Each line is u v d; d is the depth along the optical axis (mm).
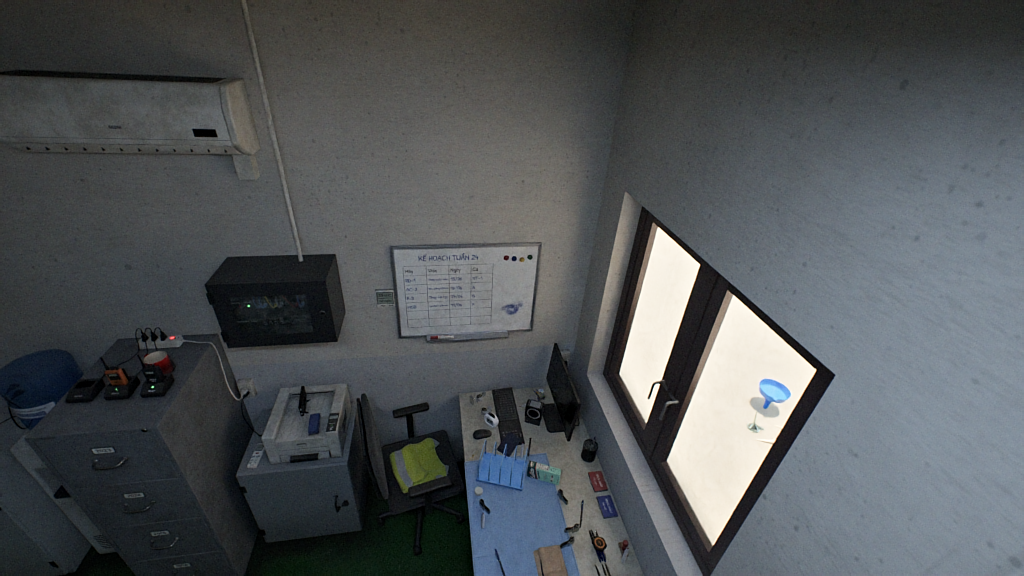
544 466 2246
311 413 2374
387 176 1994
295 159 1888
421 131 1913
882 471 862
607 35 1832
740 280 1242
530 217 2226
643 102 1762
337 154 1906
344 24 1659
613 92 1962
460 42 1756
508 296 2454
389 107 1840
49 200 1813
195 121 1572
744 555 1269
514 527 2056
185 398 1964
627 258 2160
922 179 772
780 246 1094
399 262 2225
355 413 2621
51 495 2202
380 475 2216
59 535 2342
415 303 2374
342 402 2412
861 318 893
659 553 1772
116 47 1582
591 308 2441
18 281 1969
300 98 1767
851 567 935
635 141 1844
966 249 712
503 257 2312
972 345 709
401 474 2531
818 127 975
